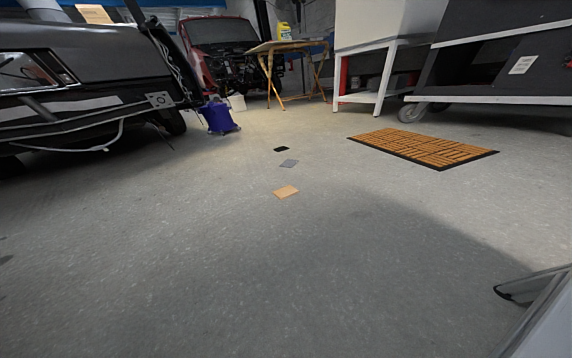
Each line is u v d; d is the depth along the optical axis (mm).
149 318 445
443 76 1418
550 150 890
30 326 463
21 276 608
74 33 873
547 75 861
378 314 395
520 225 545
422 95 1305
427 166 890
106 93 1056
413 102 1407
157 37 1110
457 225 572
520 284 348
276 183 935
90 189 1154
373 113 1993
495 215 588
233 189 936
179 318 437
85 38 893
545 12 779
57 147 2515
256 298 455
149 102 1195
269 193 862
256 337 386
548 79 865
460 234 543
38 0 4626
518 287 354
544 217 559
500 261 461
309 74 5244
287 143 1466
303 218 685
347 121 1833
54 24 850
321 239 590
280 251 568
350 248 547
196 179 1092
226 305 449
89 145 2366
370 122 1700
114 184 1176
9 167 1487
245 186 947
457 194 697
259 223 691
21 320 479
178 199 916
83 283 555
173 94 1280
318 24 4135
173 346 390
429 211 638
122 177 1264
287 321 404
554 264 439
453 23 998
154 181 1141
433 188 746
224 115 1837
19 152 1047
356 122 1759
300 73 5549
